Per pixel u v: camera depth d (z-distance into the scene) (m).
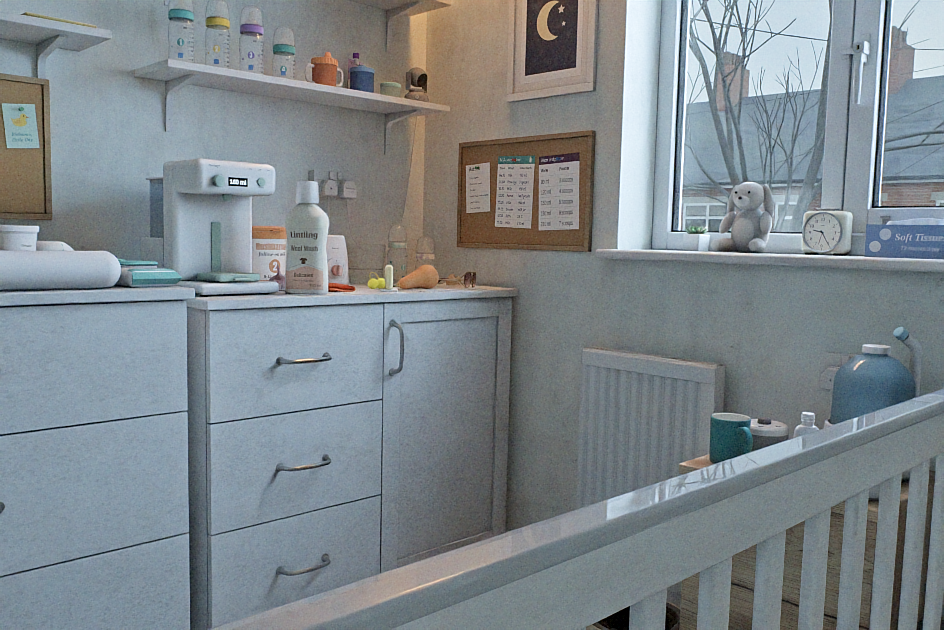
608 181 2.258
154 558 1.725
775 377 1.945
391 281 2.178
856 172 1.941
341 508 2.110
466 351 2.378
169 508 1.739
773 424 1.783
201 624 1.921
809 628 0.554
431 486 2.329
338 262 2.345
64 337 1.566
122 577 1.682
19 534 1.540
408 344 2.227
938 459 0.732
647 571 0.397
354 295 2.068
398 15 2.602
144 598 1.718
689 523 0.420
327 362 2.043
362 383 2.122
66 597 1.608
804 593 0.554
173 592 1.761
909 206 1.882
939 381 1.692
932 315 1.696
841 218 1.906
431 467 2.323
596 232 2.296
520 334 2.519
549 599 0.347
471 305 2.366
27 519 1.547
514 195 2.488
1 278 1.493
